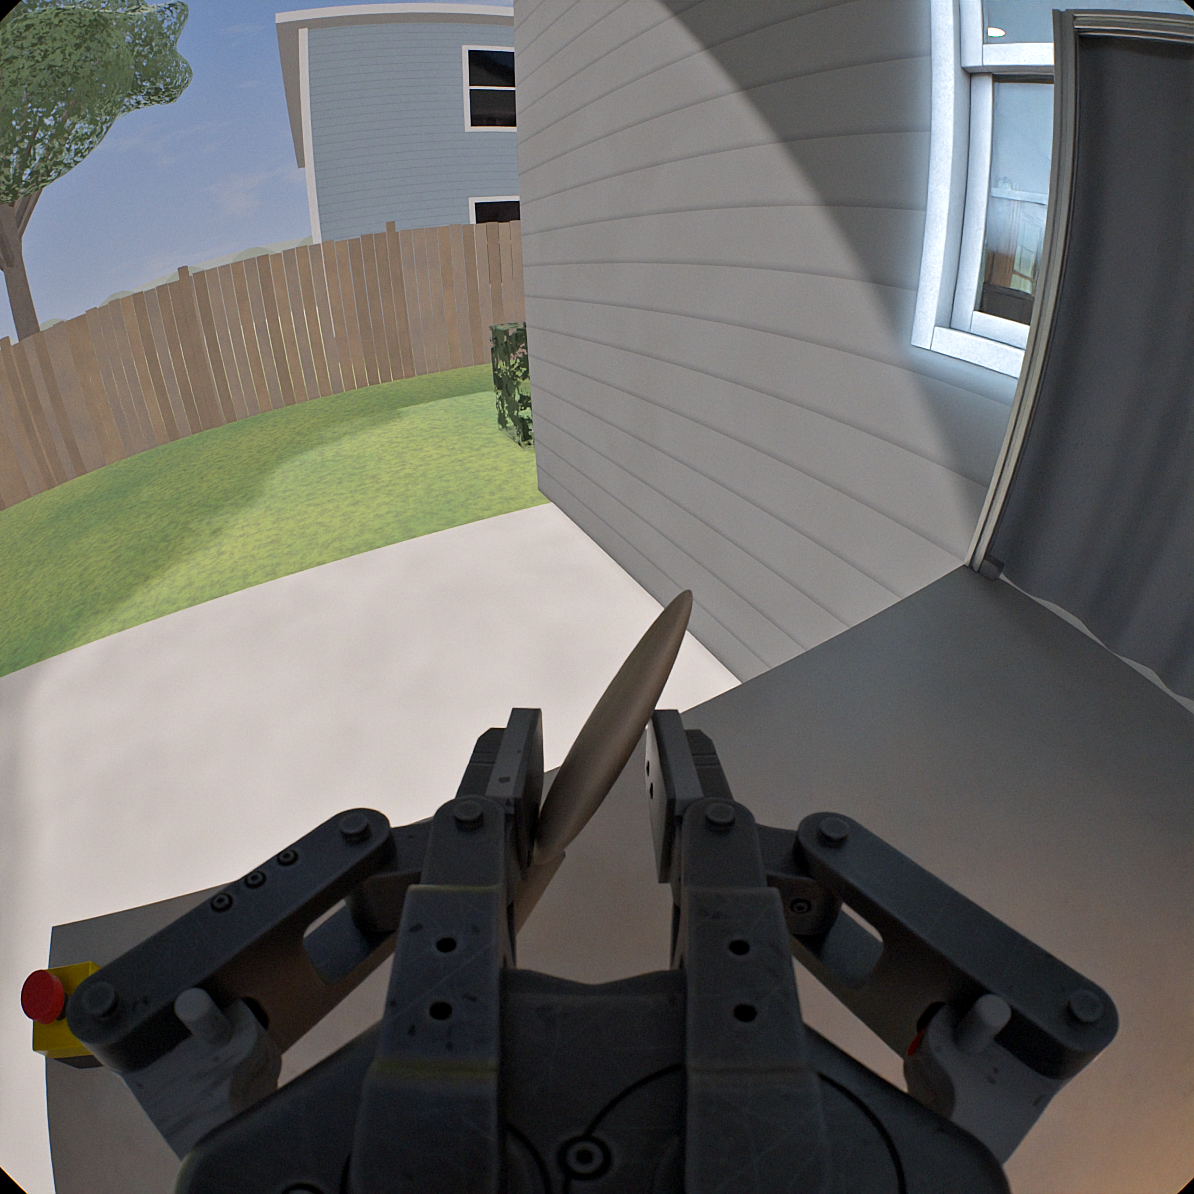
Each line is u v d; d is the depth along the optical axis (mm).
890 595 1021
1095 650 537
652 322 1478
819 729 478
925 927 54
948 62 454
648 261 1385
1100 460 501
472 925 53
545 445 2587
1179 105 195
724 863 70
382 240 4796
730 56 801
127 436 4366
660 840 94
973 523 796
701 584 1692
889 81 564
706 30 806
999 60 396
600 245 1573
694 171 1075
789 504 1226
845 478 1044
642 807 418
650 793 111
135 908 294
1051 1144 142
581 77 1274
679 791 90
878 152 664
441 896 57
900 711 488
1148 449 434
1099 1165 112
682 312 1339
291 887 60
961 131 528
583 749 105
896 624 604
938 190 602
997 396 678
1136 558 480
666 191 1195
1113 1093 150
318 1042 245
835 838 72
